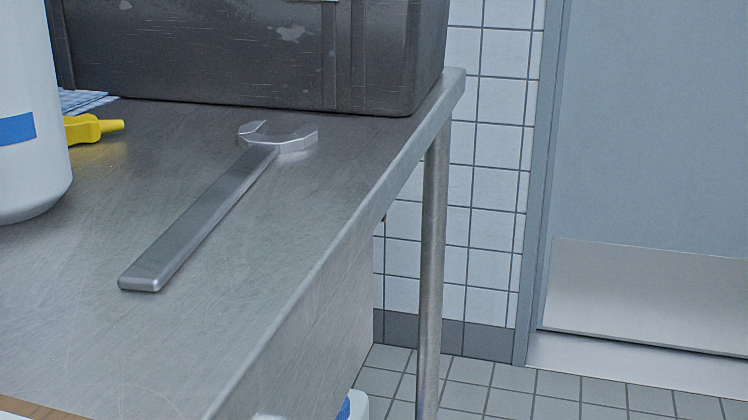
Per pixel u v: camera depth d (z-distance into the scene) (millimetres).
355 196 461
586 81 1599
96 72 665
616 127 1619
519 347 1705
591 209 1706
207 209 423
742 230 1632
